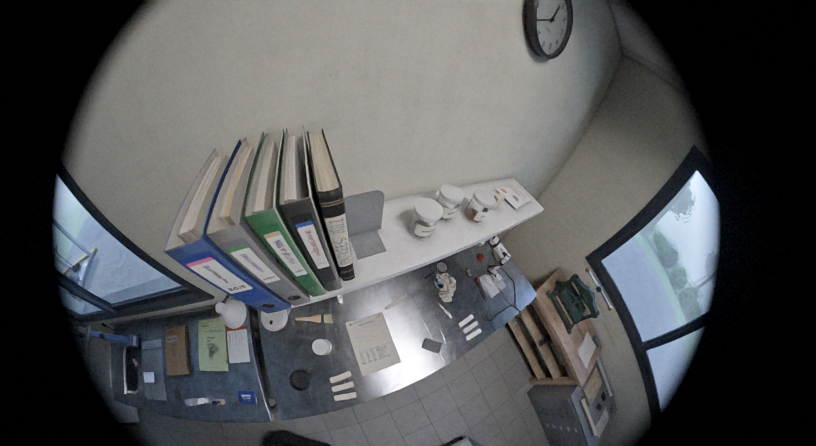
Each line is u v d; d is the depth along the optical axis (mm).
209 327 670
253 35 153
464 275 1077
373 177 555
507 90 429
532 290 1034
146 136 147
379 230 571
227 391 490
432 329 871
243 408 461
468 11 210
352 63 275
